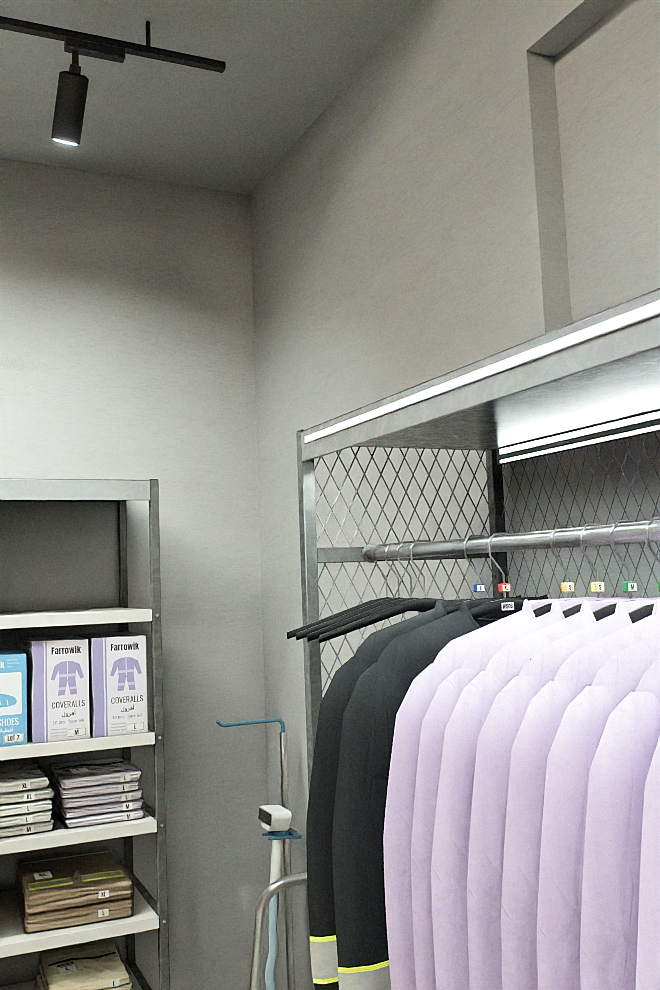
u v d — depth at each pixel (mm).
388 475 2363
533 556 1814
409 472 2264
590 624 1061
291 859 2940
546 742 876
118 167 3069
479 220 1991
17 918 2495
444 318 2120
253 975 2057
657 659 816
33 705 2416
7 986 2694
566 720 836
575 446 1634
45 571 2870
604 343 954
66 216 3040
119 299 3089
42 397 2949
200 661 3083
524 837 858
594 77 1757
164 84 2562
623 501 1586
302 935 2855
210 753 3066
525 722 882
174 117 2750
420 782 1017
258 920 2034
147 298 3131
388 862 1054
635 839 766
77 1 2173
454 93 2084
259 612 3189
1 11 2197
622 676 859
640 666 869
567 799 817
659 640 888
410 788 1069
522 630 1096
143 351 3106
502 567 1851
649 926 694
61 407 2971
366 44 2403
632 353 917
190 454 3141
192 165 3077
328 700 1265
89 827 2453
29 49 2362
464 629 1283
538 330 1803
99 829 2438
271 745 3105
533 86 1838
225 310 3248
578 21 1745
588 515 1668
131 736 2499
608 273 1722
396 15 2279
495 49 1938
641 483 1547
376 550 1682
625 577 1580
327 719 1259
